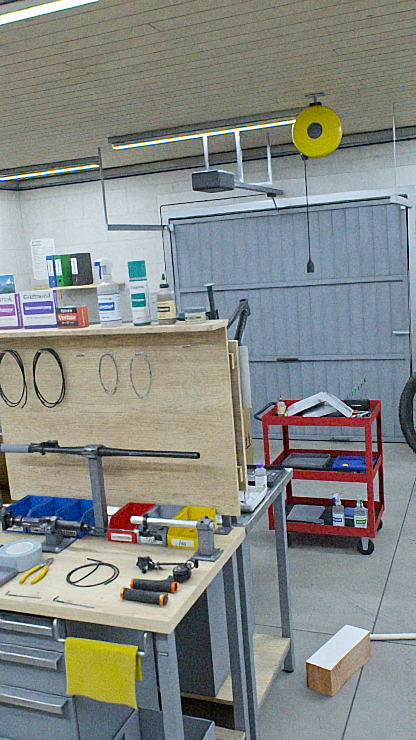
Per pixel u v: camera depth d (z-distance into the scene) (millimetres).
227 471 2257
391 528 4375
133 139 4996
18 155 5545
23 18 2502
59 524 2240
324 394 3958
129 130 4852
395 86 4124
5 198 6973
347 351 6197
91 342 2353
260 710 2562
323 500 4489
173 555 2133
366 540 4003
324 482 5315
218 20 2694
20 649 2009
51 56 2986
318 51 3241
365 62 3511
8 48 2830
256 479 2622
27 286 7297
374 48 3267
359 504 4013
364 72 3718
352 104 4564
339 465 4229
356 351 6168
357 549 4117
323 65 3503
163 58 3151
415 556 3967
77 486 2492
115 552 2189
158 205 6623
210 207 6388
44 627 1926
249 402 2322
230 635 2339
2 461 2766
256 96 4092
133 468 2389
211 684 2582
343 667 2855
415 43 3238
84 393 2404
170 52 3067
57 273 6840
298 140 4219
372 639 3163
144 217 6701
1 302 2429
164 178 6548
